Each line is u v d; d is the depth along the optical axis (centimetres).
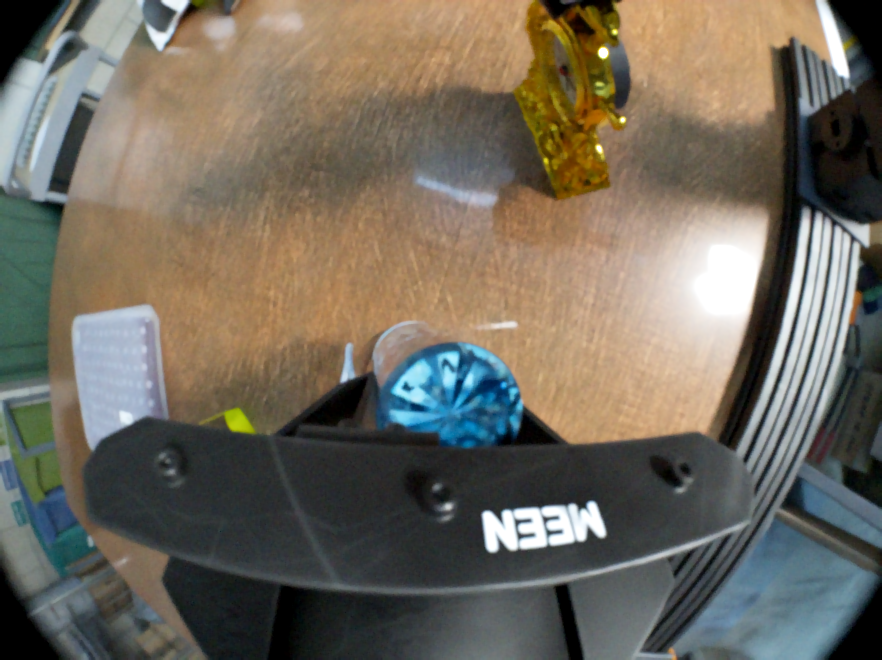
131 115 36.5
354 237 28.5
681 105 21.9
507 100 25.1
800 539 83.3
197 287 32.9
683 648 96.2
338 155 28.4
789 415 19.1
